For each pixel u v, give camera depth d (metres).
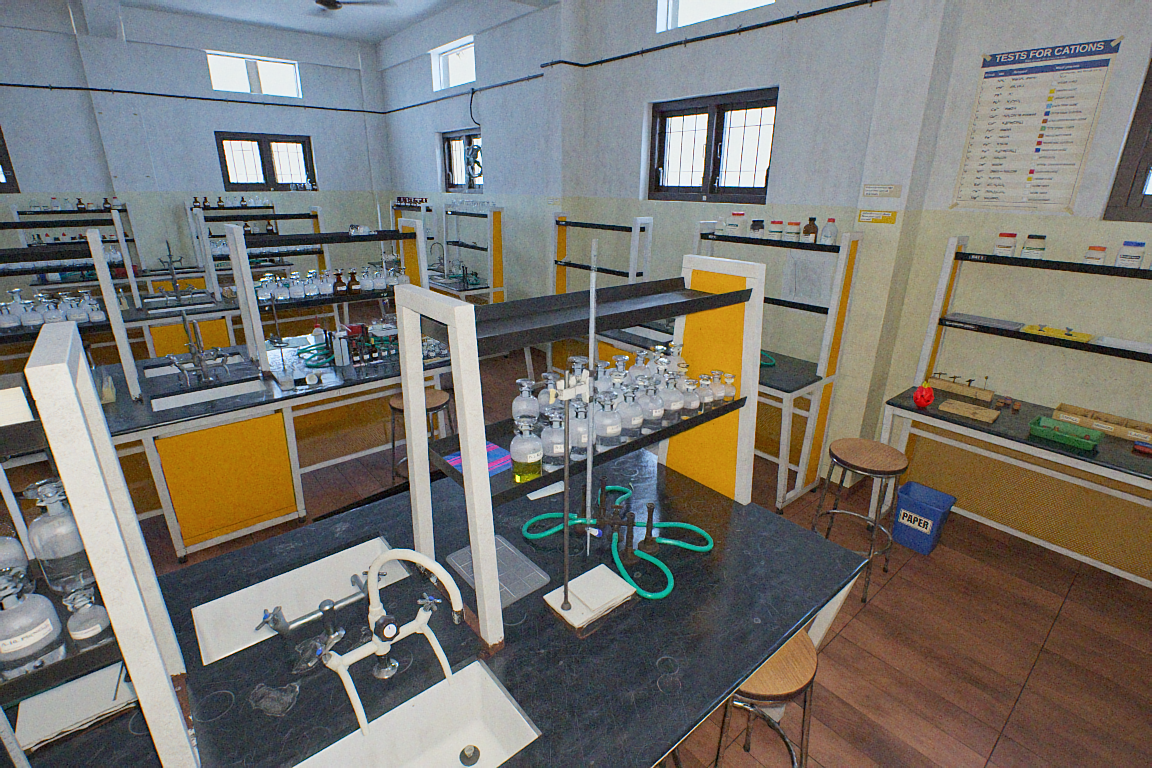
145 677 0.780
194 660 1.176
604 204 4.745
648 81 4.105
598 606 1.308
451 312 0.994
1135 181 2.367
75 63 5.691
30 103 5.558
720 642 1.246
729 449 1.801
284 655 1.194
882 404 3.278
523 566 1.485
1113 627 2.352
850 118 3.077
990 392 2.689
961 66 2.636
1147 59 2.164
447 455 1.367
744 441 1.738
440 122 6.614
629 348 3.697
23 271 3.949
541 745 1.010
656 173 4.385
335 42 7.134
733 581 1.441
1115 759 1.793
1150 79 2.230
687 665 1.185
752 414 1.710
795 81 3.268
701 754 1.816
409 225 3.366
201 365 2.804
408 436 1.312
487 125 5.859
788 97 3.322
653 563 1.508
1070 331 2.492
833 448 2.522
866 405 3.121
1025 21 2.420
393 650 1.213
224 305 4.598
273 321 5.080
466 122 6.167
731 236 3.335
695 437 1.906
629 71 4.223
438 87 6.611
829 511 2.774
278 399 2.631
